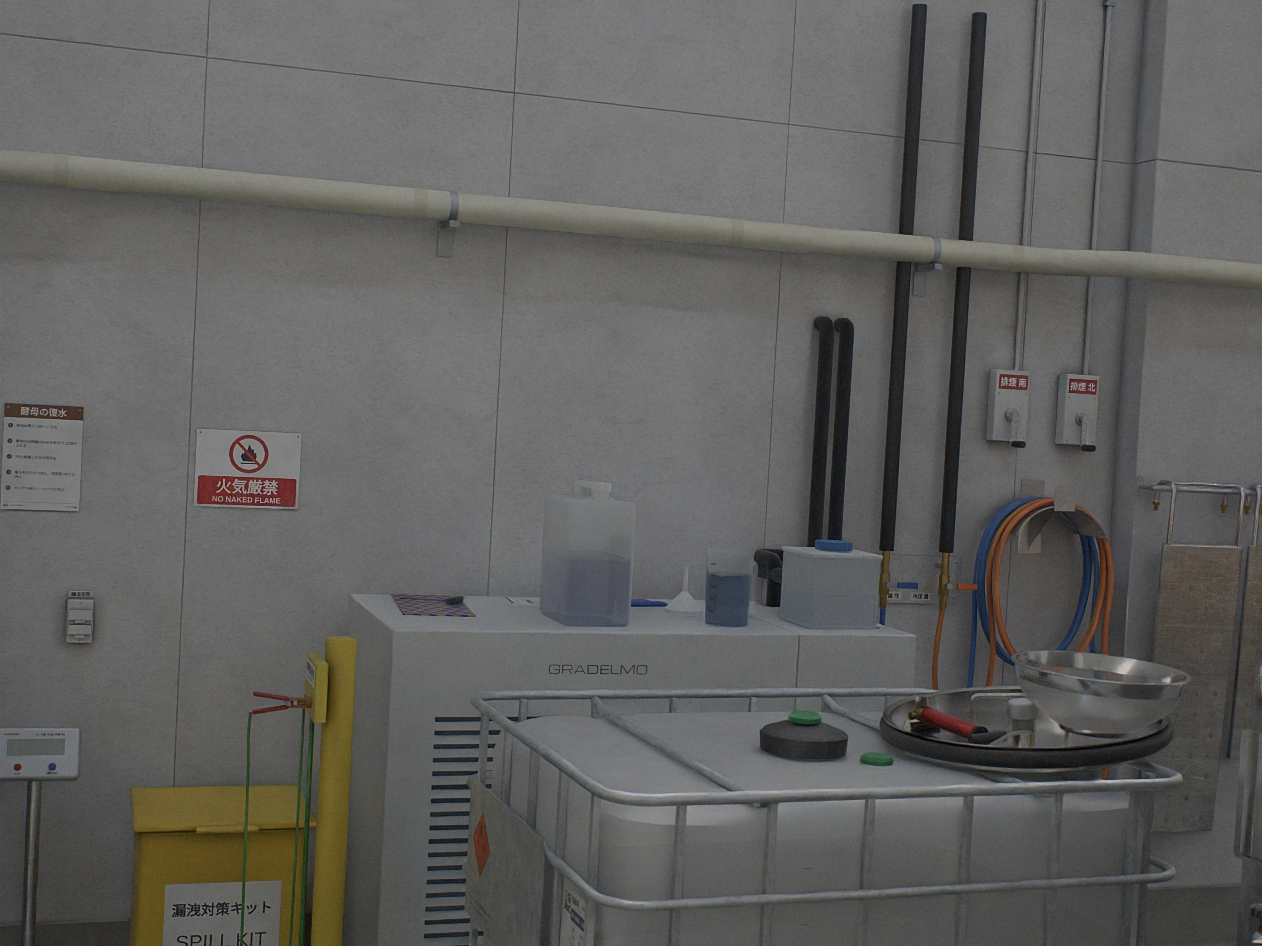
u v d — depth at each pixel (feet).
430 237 16.963
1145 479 19.246
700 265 17.883
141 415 16.178
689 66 17.728
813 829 9.893
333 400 16.744
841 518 18.258
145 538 16.249
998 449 19.125
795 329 18.264
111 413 16.090
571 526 17.587
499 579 17.374
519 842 10.843
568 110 17.342
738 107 17.924
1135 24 19.394
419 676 14.313
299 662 16.775
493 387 17.248
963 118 18.766
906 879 10.096
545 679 14.665
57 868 16.155
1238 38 19.326
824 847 9.894
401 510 17.016
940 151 18.699
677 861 9.511
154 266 16.143
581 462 17.585
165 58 16.075
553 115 17.295
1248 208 19.490
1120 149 19.419
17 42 15.656
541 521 17.482
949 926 10.218
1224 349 19.489
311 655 13.656
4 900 16.018
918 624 18.923
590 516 17.647
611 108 17.485
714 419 18.025
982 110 18.835
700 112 17.793
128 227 16.050
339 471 16.800
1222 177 19.357
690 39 17.715
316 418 16.701
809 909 9.879
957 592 19.041
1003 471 19.160
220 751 16.579
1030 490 19.272
